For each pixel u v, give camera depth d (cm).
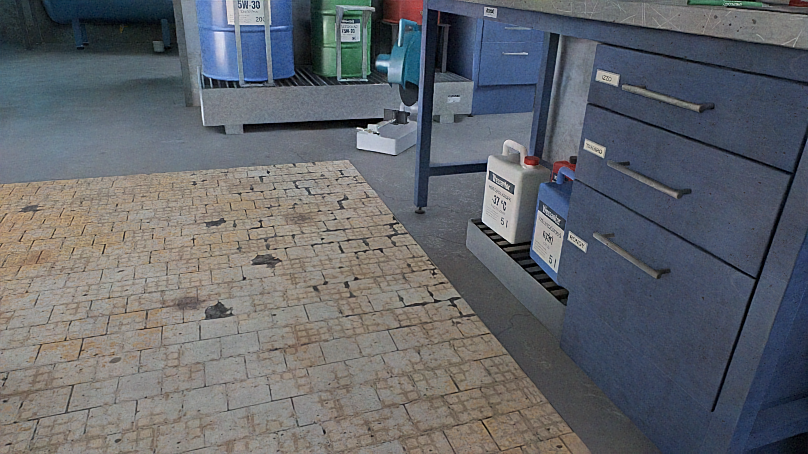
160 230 209.2
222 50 332.3
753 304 89.1
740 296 91.5
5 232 203.0
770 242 86.2
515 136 350.1
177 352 144.4
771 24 77.4
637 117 109.0
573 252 133.2
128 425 121.1
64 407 125.4
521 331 158.6
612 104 115.2
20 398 127.3
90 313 158.8
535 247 171.3
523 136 350.8
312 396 131.4
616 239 118.4
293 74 362.2
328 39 354.6
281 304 166.6
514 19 146.5
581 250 130.2
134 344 146.8
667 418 117.0
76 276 176.8
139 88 438.1
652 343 111.6
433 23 202.1
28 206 224.5
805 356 102.1
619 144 114.5
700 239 97.9
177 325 155.0
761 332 88.3
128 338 149.0
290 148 309.2
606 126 117.6
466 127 365.9
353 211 232.5
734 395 94.3
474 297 174.3
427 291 176.6
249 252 196.1
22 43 636.3
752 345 90.1
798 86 79.1
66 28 644.6
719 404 97.4
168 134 325.1
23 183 247.0
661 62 101.9
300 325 157.2
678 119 99.6
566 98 228.2
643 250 111.3
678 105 94.2
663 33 100.6
